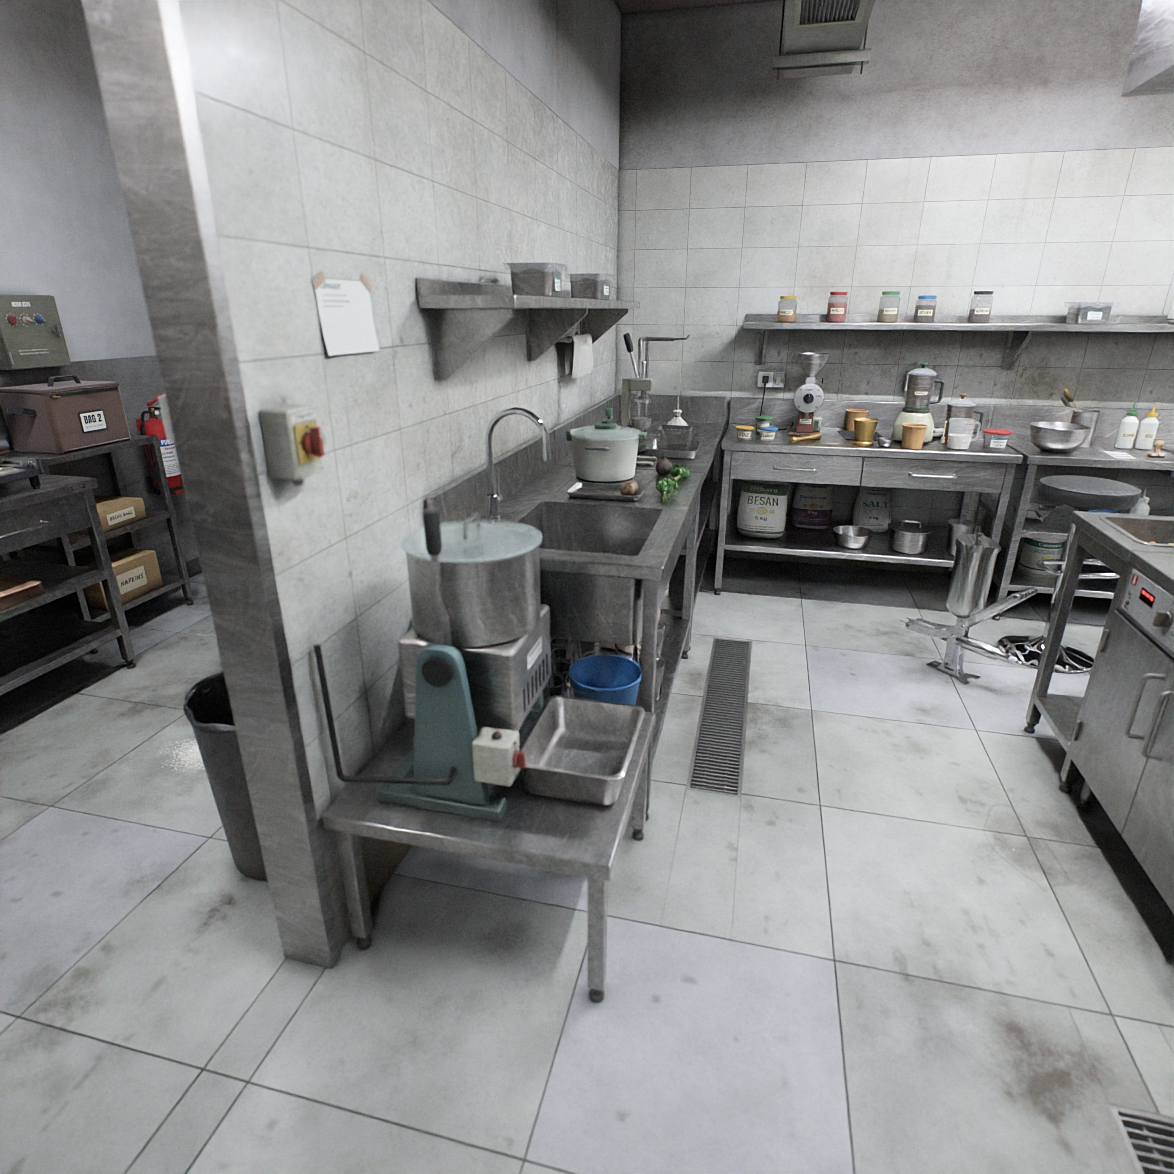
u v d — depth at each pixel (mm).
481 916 1862
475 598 1501
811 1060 1506
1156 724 1811
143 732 2667
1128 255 3509
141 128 1087
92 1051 1523
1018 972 1707
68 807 2266
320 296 1446
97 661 3202
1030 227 3563
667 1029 1571
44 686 2990
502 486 2493
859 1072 1483
